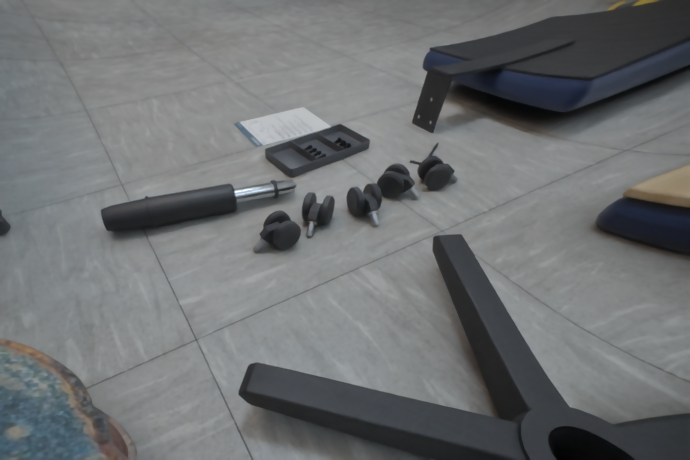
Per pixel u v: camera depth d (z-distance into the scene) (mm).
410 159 786
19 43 1344
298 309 510
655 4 1024
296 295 528
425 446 340
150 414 412
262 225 644
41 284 557
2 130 916
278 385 362
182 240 620
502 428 332
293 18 1680
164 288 545
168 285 549
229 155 820
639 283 527
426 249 588
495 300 431
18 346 335
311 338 476
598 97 794
